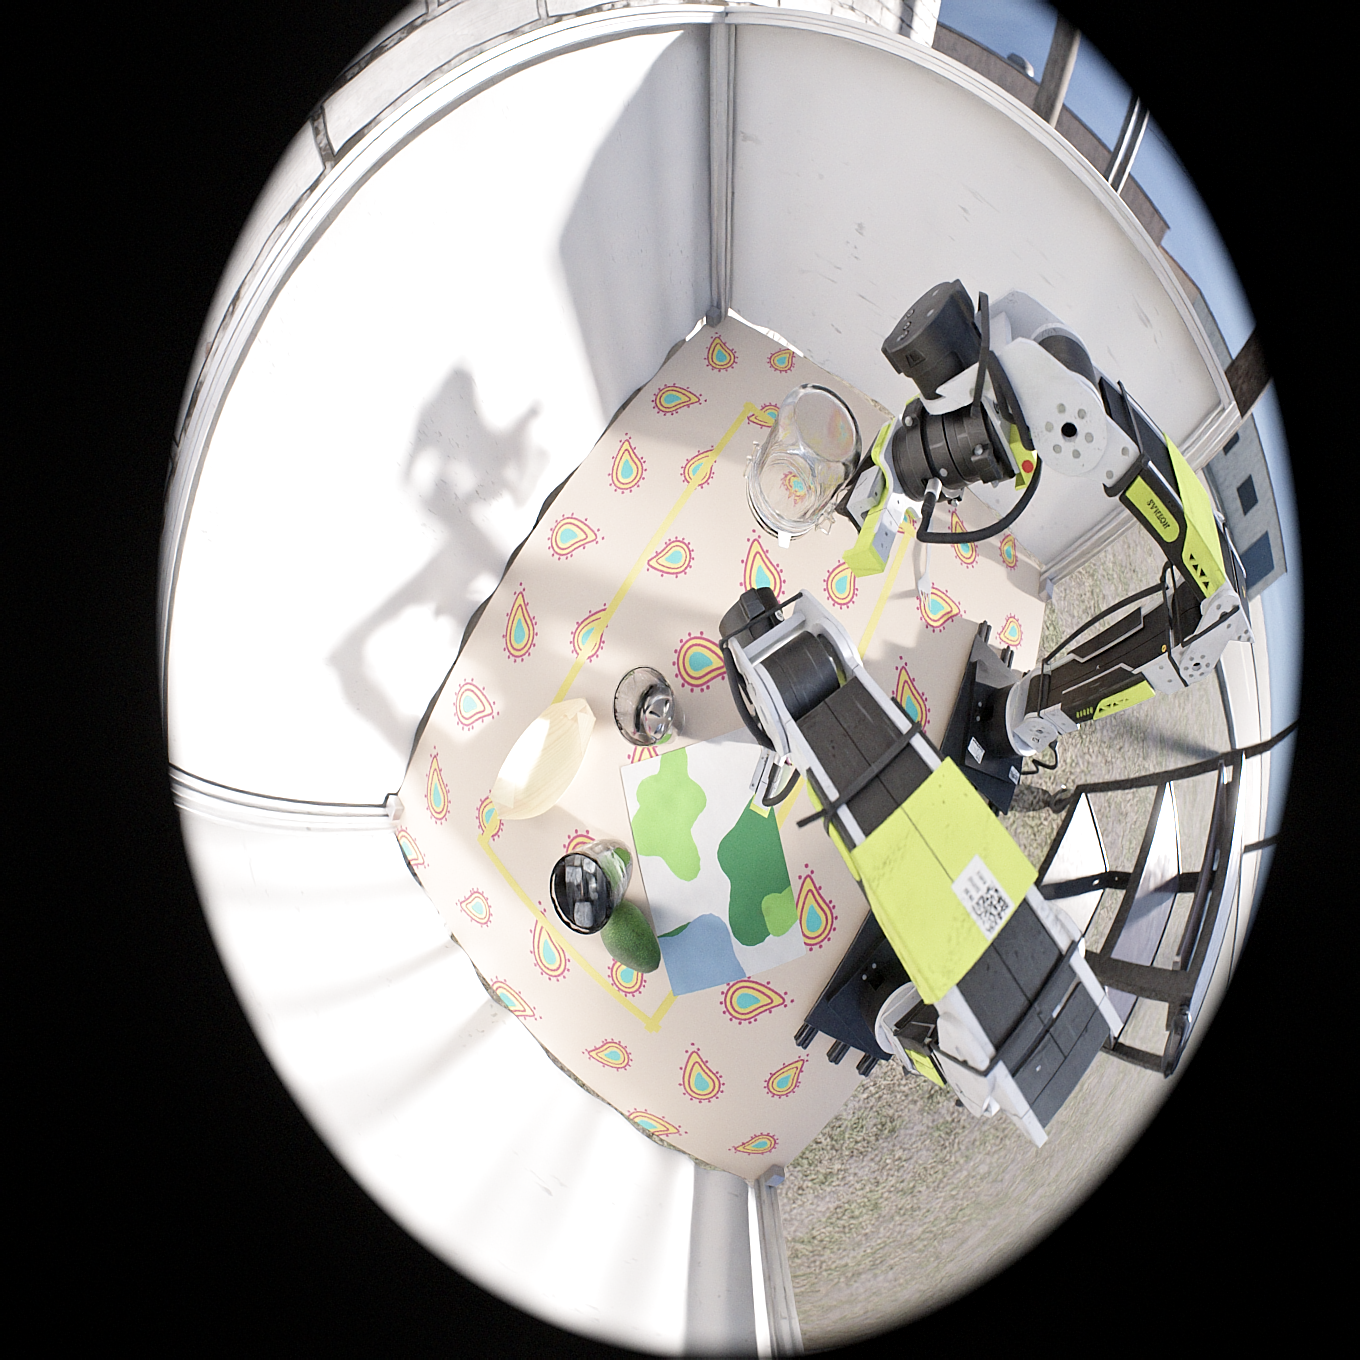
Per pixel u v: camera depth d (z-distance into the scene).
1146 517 0.109
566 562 0.565
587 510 0.589
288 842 0.165
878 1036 0.302
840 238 0.455
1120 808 1.055
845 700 0.211
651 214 0.427
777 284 0.614
